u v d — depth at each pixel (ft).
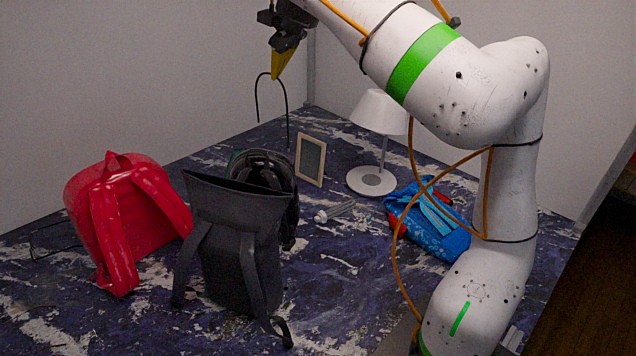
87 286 3.193
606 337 5.943
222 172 4.595
